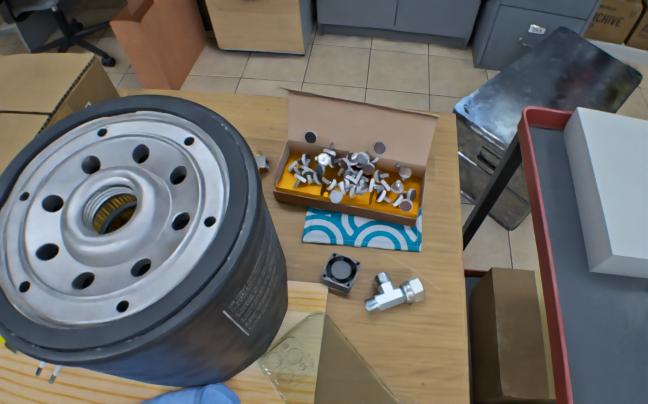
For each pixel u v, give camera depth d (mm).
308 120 425
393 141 425
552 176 518
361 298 398
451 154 502
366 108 406
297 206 448
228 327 235
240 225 207
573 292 436
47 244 205
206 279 190
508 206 1327
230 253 200
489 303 892
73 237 198
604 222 429
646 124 516
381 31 1889
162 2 1410
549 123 562
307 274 407
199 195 219
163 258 203
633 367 396
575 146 516
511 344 814
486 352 878
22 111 353
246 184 218
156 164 236
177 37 1567
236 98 528
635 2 1729
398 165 438
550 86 1303
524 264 1345
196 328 201
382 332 382
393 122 412
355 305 394
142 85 1584
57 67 386
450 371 368
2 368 329
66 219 203
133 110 242
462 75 1821
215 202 219
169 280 196
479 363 918
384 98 1707
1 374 326
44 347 172
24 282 188
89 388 332
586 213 471
